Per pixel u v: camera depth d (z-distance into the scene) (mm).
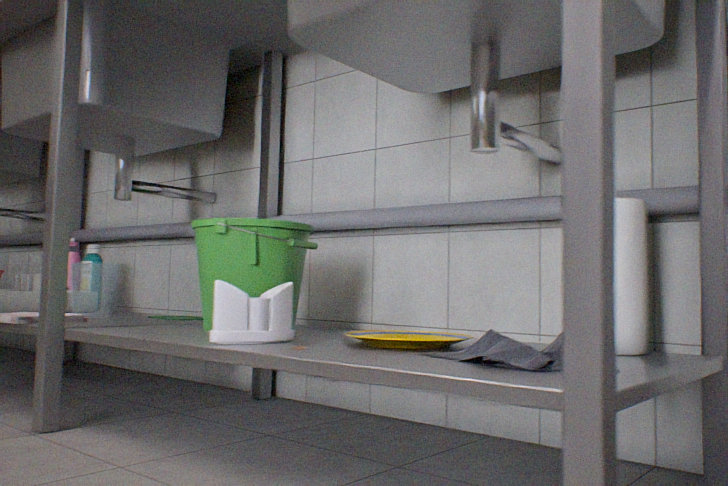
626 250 928
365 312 1450
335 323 1506
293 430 1236
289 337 998
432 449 1114
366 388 1432
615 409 547
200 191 1795
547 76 1210
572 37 566
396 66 1064
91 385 1720
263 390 1572
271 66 1631
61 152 1205
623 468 1021
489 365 745
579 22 563
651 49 1091
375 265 1442
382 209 1384
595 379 531
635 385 621
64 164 1209
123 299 2113
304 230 1200
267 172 1610
